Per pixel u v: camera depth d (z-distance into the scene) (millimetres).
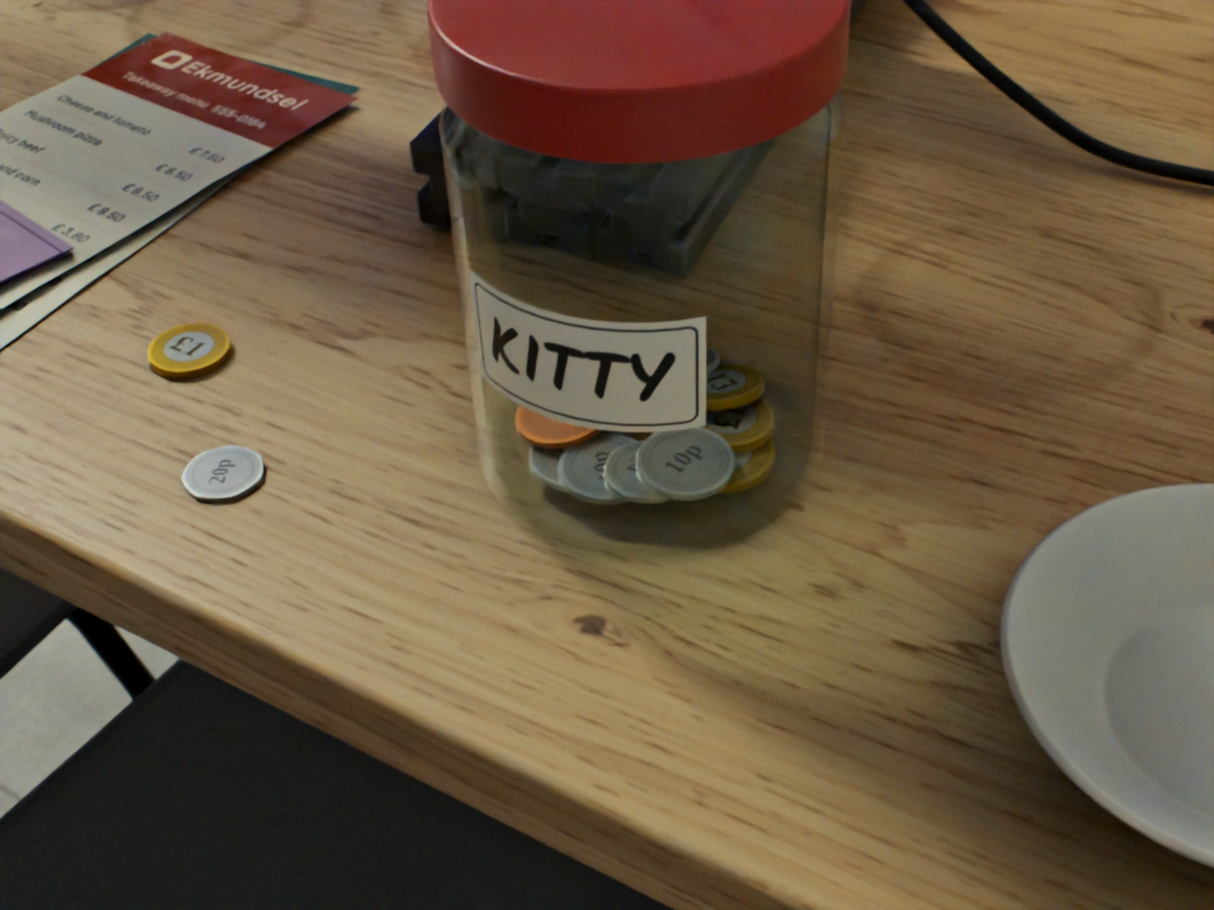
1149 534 362
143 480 415
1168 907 310
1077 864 318
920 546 388
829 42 321
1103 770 313
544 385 357
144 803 673
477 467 415
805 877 317
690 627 370
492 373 369
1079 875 316
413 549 392
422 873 659
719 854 322
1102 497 400
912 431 421
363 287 479
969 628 367
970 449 415
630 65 312
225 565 390
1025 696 319
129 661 887
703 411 356
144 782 679
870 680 356
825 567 383
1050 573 350
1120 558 359
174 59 592
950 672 357
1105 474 406
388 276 484
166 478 415
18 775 1278
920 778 335
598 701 353
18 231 498
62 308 475
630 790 335
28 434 431
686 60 313
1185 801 319
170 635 393
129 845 660
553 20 328
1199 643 351
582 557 388
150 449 424
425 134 485
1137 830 295
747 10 329
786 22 324
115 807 670
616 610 375
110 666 884
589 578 383
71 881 647
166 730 696
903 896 313
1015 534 390
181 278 486
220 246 499
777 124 319
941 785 333
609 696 354
